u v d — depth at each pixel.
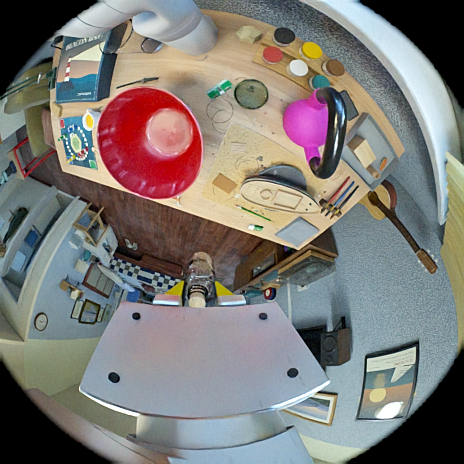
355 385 0.372
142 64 0.180
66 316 1.220
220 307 0.101
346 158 0.333
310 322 1.146
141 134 0.338
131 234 2.257
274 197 0.420
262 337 0.075
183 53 0.174
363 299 0.748
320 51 0.102
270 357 0.060
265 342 0.071
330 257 1.083
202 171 0.454
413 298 0.356
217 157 0.409
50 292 0.936
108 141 0.259
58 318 1.001
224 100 0.280
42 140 0.419
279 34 0.095
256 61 0.183
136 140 0.338
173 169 0.400
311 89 0.214
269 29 0.100
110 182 0.507
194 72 0.221
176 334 0.071
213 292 0.146
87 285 1.946
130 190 0.348
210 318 0.089
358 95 0.179
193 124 0.323
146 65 0.186
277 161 0.395
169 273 2.715
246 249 2.160
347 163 0.344
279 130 0.325
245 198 0.438
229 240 2.031
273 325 0.084
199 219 1.768
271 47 0.134
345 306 0.878
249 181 0.388
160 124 0.329
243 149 0.375
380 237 0.768
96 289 2.307
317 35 0.080
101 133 0.222
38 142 0.382
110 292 3.051
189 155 0.384
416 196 0.403
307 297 1.333
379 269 0.706
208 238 2.051
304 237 0.637
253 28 0.103
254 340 0.072
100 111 0.266
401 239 0.577
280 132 0.329
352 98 0.194
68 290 1.379
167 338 0.067
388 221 0.717
